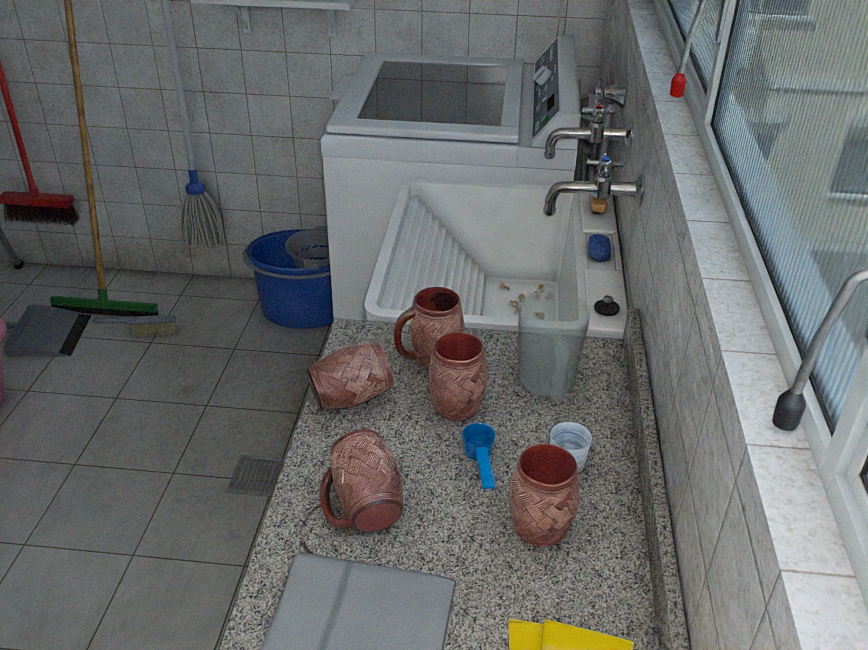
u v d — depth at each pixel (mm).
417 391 1458
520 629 1079
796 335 922
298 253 3074
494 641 1070
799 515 758
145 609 2125
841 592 692
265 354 2965
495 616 1099
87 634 2066
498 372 1503
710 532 942
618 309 1662
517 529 1189
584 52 2710
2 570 2215
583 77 2756
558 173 2207
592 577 1150
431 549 1185
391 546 1189
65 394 2781
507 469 1312
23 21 2849
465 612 1104
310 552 1178
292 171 3065
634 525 1225
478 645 1065
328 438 1362
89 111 3014
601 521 1230
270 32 2781
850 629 664
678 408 1157
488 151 2193
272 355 2960
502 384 1476
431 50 2759
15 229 3342
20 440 2605
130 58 2884
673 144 1402
